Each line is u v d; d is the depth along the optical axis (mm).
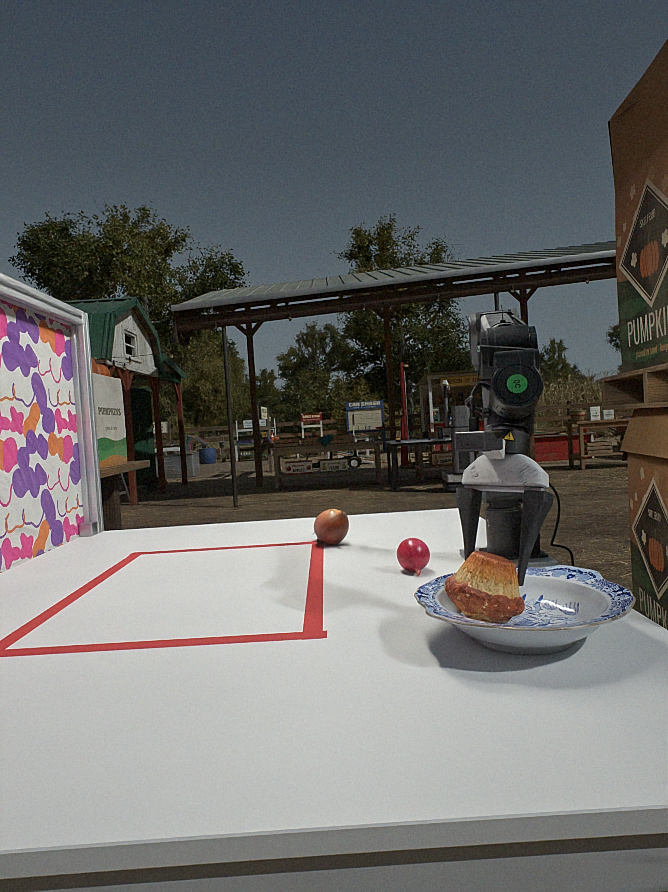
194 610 877
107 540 1523
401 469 12190
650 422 2094
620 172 2217
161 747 499
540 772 432
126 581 1079
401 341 27124
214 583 1025
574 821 389
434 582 768
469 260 10077
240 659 679
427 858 399
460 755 460
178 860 387
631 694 540
